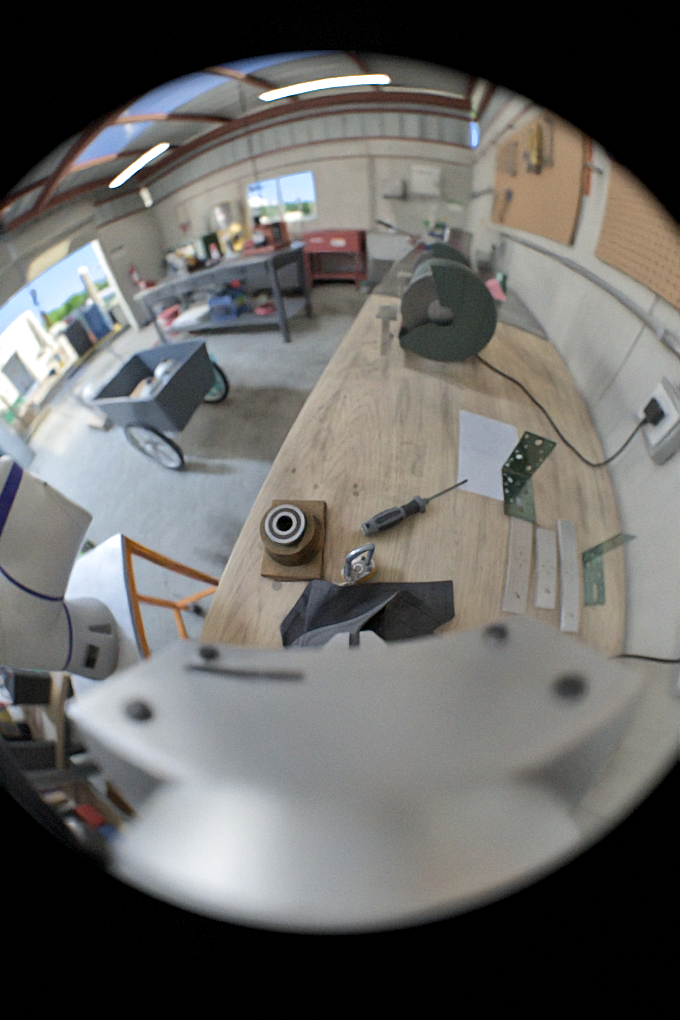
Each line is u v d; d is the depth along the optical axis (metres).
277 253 1.456
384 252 2.290
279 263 1.597
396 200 1.777
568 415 0.418
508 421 0.413
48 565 0.219
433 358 0.421
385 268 2.854
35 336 3.499
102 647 0.305
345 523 0.344
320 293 2.922
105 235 1.574
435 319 0.362
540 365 0.512
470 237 0.978
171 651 0.050
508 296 0.816
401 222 2.106
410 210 1.894
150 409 1.120
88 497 1.560
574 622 0.227
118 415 1.255
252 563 0.328
